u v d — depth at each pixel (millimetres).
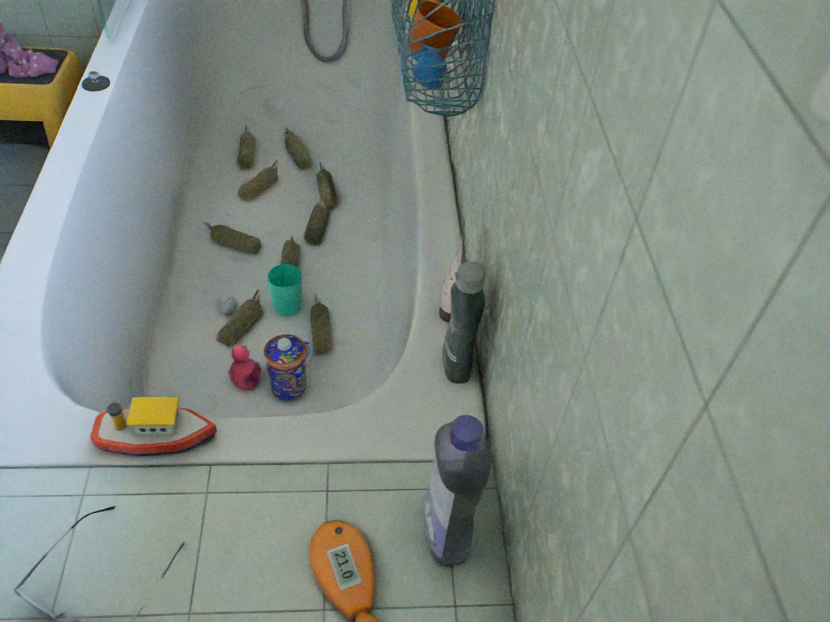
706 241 404
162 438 966
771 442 341
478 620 868
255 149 2121
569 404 659
